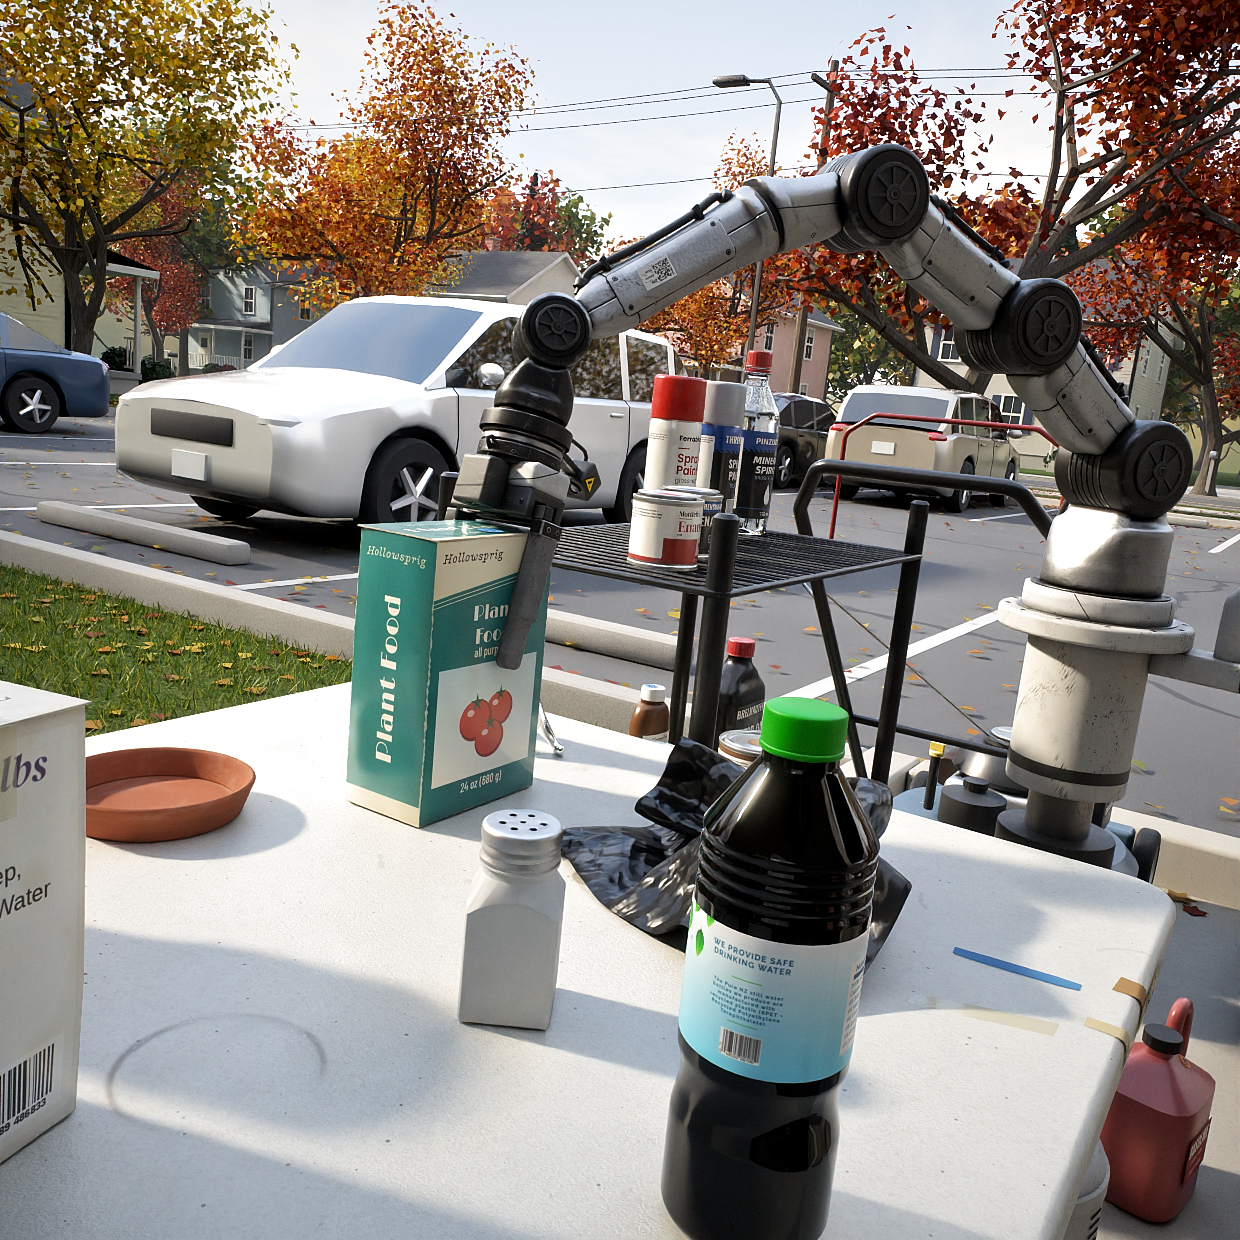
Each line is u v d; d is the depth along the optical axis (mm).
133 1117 457
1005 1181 470
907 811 2566
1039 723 1089
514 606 804
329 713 1018
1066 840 1109
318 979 571
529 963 536
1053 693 1076
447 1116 475
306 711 1018
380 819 785
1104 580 1040
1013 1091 535
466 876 707
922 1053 559
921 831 867
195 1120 458
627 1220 426
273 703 1032
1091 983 650
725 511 1442
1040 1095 534
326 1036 523
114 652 4046
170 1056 498
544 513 803
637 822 826
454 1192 431
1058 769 1079
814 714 383
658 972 611
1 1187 414
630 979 601
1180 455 1033
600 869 719
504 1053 523
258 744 916
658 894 670
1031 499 1477
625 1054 532
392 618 763
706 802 765
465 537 761
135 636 4292
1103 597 1036
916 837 853
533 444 817
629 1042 542
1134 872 2411
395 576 758
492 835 533
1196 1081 1596
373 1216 415
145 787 785
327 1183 430
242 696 3526
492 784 833
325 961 589
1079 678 1060
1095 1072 559
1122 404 1029
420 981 578
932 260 926
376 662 776
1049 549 1091
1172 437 1029
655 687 1531
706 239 859
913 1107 514
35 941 420
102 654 4004
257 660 4127
